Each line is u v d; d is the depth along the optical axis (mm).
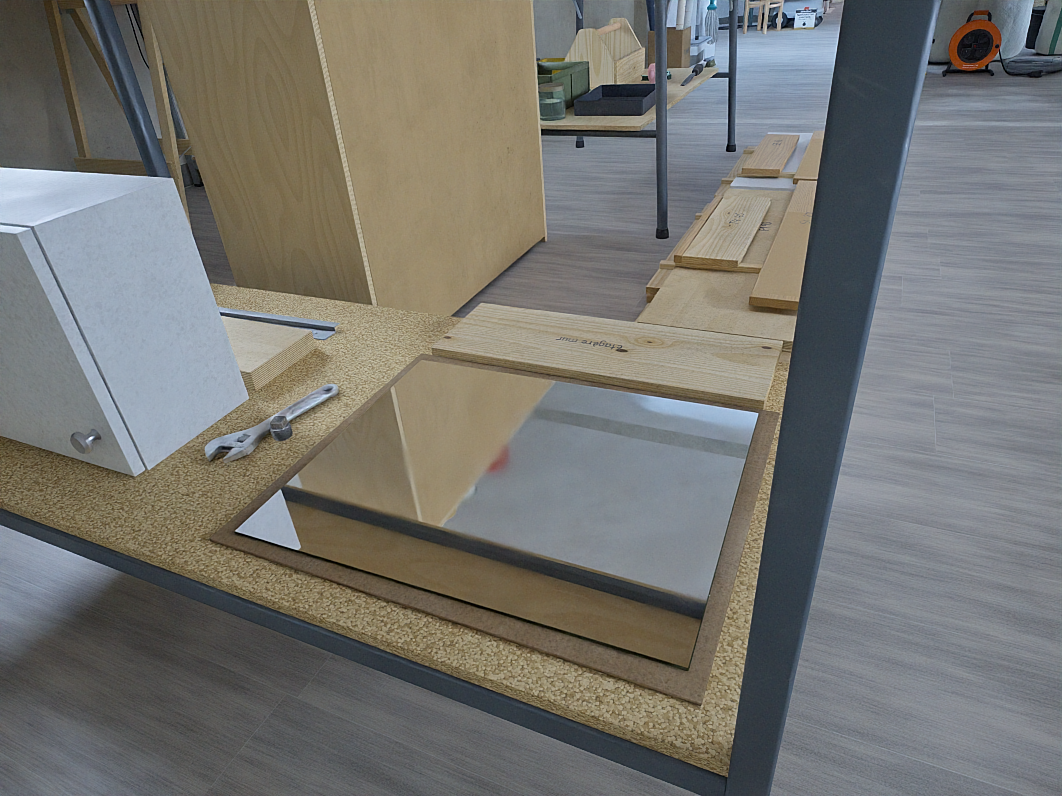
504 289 1887
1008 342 1456
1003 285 1683
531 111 1934
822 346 305
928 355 1436
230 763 796
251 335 1114
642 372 961
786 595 389
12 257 724
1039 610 890
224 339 957
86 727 849
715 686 567
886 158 257
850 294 288
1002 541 993
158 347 865
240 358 1049
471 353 1046
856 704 800
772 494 359
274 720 838
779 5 6447
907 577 950
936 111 3293
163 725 844
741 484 768
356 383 1031
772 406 900
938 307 1612
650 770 549
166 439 899
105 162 2542
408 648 621
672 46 3904
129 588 1042
